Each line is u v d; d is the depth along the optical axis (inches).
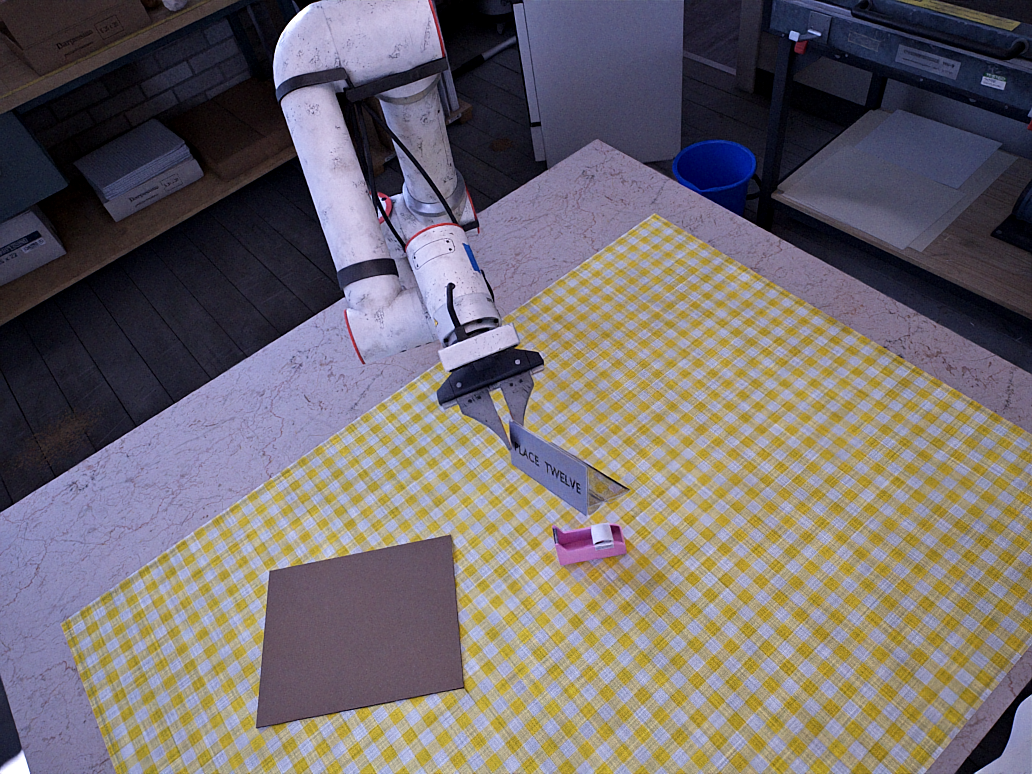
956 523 42.07
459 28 152.30
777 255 57.38
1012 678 36.81
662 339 53.72
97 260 102.99
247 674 42.62
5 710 74.71
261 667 42.62
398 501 48.41
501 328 32.14
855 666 38.16
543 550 44.74
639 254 59.62
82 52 87.03
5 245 99.80
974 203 87.82
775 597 40.96
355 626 43.34
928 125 98.00
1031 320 77.08
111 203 106.27
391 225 50.88
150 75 119.22
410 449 50.88
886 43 69.29
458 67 142.43
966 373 48.23
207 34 121.59
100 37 87.51
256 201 124.18
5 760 71.54
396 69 40.32
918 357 49.56
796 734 36.62
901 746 35.64
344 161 38.89
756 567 42.17
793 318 53.16
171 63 120.33
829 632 39.39
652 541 44.08
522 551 44.91
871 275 94.02
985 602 39.18
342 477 50.25
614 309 56.26
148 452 54.23
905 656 38.11
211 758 39.99
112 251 103.80
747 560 42.50
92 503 52.05
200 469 52.54
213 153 109.92
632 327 54.86
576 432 49.75
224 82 127.47
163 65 119.70
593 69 103.12
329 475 50.51
